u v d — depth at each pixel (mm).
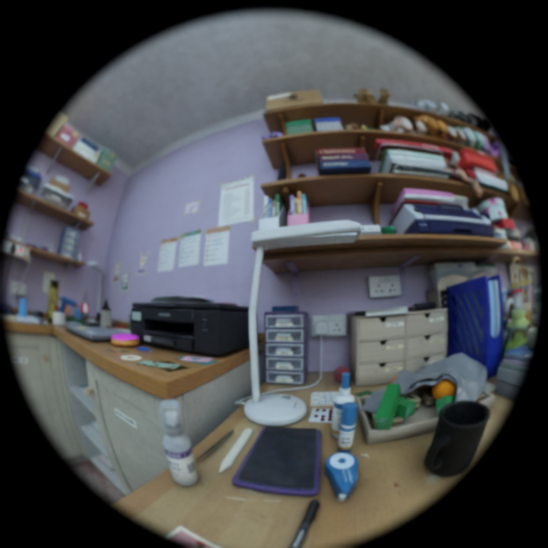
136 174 1463
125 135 1049
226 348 525
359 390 510
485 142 400
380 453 206
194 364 405
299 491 151
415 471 132
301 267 791
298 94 803
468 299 437
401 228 629
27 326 356
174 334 548
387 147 618
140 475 305
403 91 689
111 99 633
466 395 202
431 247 530
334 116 821
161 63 530
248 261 948
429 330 505
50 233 762
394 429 233
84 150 776
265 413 376
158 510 88
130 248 1252
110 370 317
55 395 431
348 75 711
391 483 130
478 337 347
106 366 324
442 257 577
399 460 171
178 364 386
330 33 407
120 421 344
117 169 1338
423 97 657
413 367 501
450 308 531
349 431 236
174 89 782
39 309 673
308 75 768
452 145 531
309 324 825
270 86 879
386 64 522
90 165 891
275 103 827
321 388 571
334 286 821
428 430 209
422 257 599
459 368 322
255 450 245
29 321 380
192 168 1197
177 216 1143
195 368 372
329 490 151
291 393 546
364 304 774
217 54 578
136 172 1473
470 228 421
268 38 490
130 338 496
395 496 103
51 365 468
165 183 1260
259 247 494
